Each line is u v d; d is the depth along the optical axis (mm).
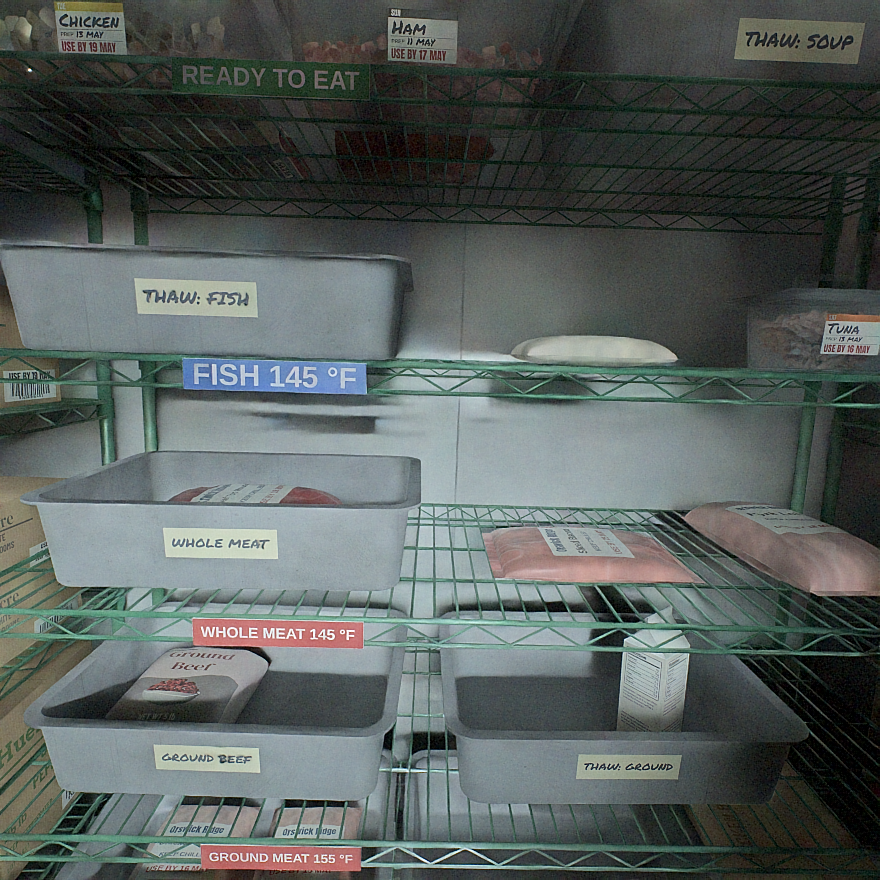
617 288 1108
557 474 1163
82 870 852
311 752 729
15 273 634
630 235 1093
